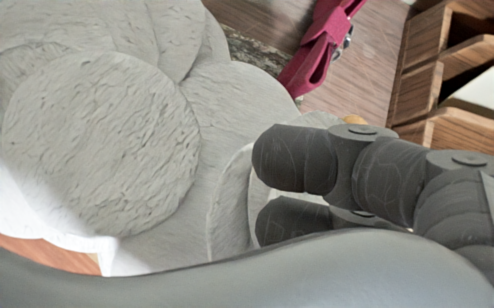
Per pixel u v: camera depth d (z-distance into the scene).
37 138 0.187
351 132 0.144
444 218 0.098
